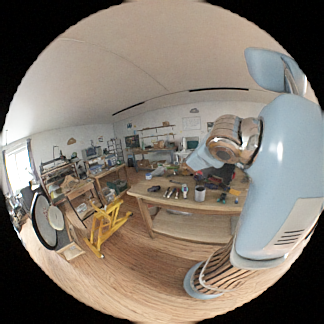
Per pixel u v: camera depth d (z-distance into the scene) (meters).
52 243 0.278
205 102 2.697
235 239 0.171
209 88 1.658
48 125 1.402
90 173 1.701
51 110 0.925
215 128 0.186
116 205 1.247
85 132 3.222
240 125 0.150
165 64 0.932
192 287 0.291
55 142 2.026
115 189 2.006
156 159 4.086
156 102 2.662
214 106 2.621
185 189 0.678
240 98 1.982
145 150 3.355
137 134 4.003
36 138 1.231
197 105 2.836
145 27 0.257
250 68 0.104
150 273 0.586
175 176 1.122
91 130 3.485
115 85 1.265
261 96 1.390
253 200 0.133
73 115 1.798
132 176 3.477
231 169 0.663
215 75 1.136
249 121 0.129
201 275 0.251
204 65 0.906
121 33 0.268
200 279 0.226
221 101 2.467
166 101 2.661
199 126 3.027
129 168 4.468
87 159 3.243
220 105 2.527
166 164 1.578
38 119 0.789
